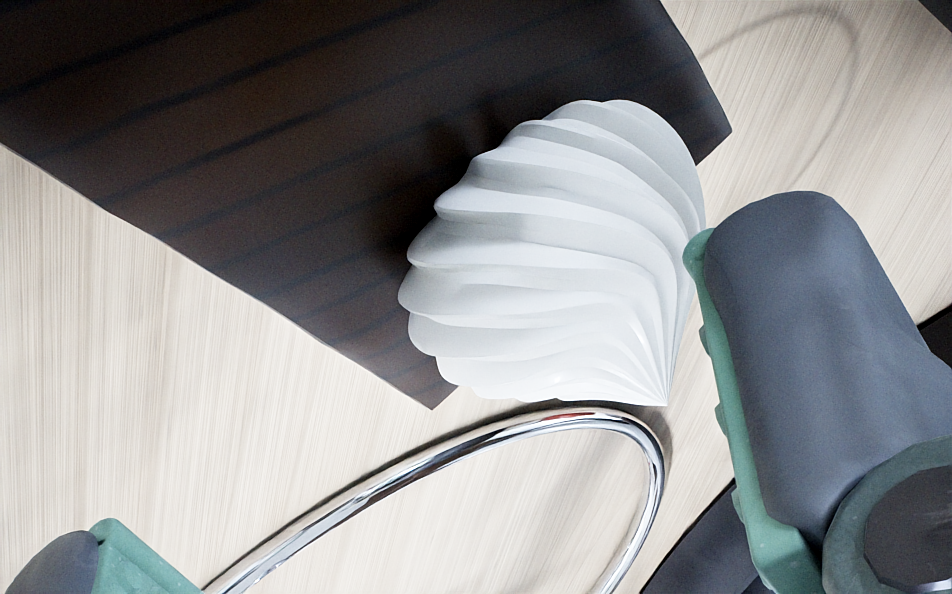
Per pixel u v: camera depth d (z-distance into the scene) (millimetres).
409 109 177
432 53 172
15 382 243
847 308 128
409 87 174
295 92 163
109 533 159
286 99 163
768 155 335
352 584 368
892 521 112
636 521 441
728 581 472
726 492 470
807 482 119
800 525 118
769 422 124
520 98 188
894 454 118
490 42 177
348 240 188
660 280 193
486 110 186
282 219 178
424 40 170
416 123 179
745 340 129
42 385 248
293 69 161
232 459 297
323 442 312
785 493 119
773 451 122
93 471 273
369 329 205
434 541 378
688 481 451
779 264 131
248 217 174
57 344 243
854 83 335
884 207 392
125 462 277
